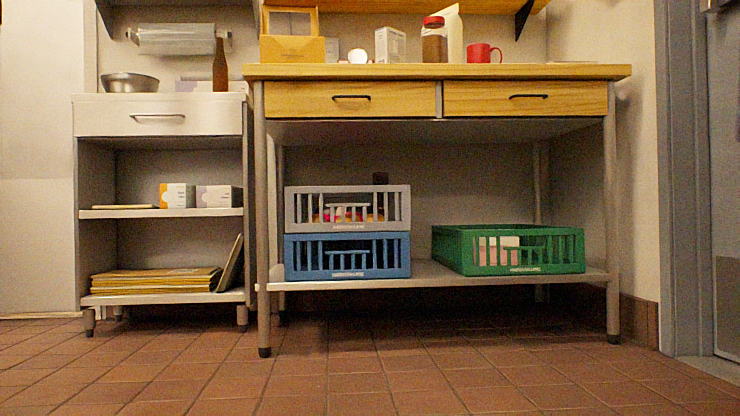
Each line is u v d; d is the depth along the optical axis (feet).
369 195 7.357
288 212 5.358
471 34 7.769
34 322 7.238
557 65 5.322
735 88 4.632
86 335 6.294
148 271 6.829
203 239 7.392
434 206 7.718
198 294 6.332
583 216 6.794
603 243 6.303
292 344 5.798
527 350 5.373
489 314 7.231
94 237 6.637
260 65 5.125
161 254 7.353
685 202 4.992
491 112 5.408
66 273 7.569
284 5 6.112
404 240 5.435
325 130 5.982
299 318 7.215
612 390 4.143
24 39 7.553
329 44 7.482
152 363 5.145
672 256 4.998
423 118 5.615
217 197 6.413
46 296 7.548
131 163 7.333
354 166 7.644
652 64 5.271
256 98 5.279
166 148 7.249
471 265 5.490
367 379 4.551
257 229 5.284
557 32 7.455
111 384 4.530
